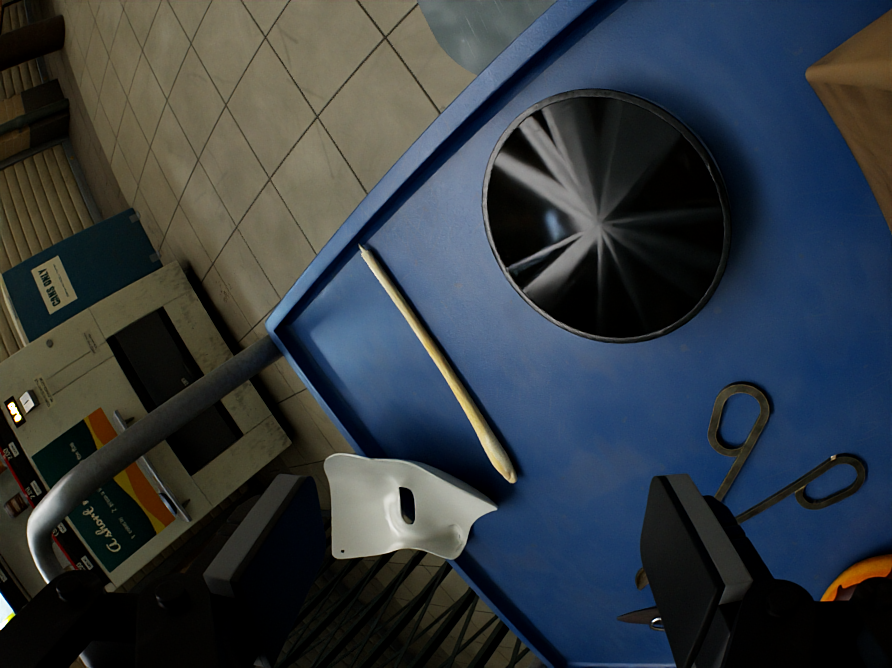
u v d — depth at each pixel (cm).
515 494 36.9
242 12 112.5
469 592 112.1
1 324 188.0
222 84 130.9
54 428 136.3
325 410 43.8
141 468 155.4
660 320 21.5
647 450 28.0
